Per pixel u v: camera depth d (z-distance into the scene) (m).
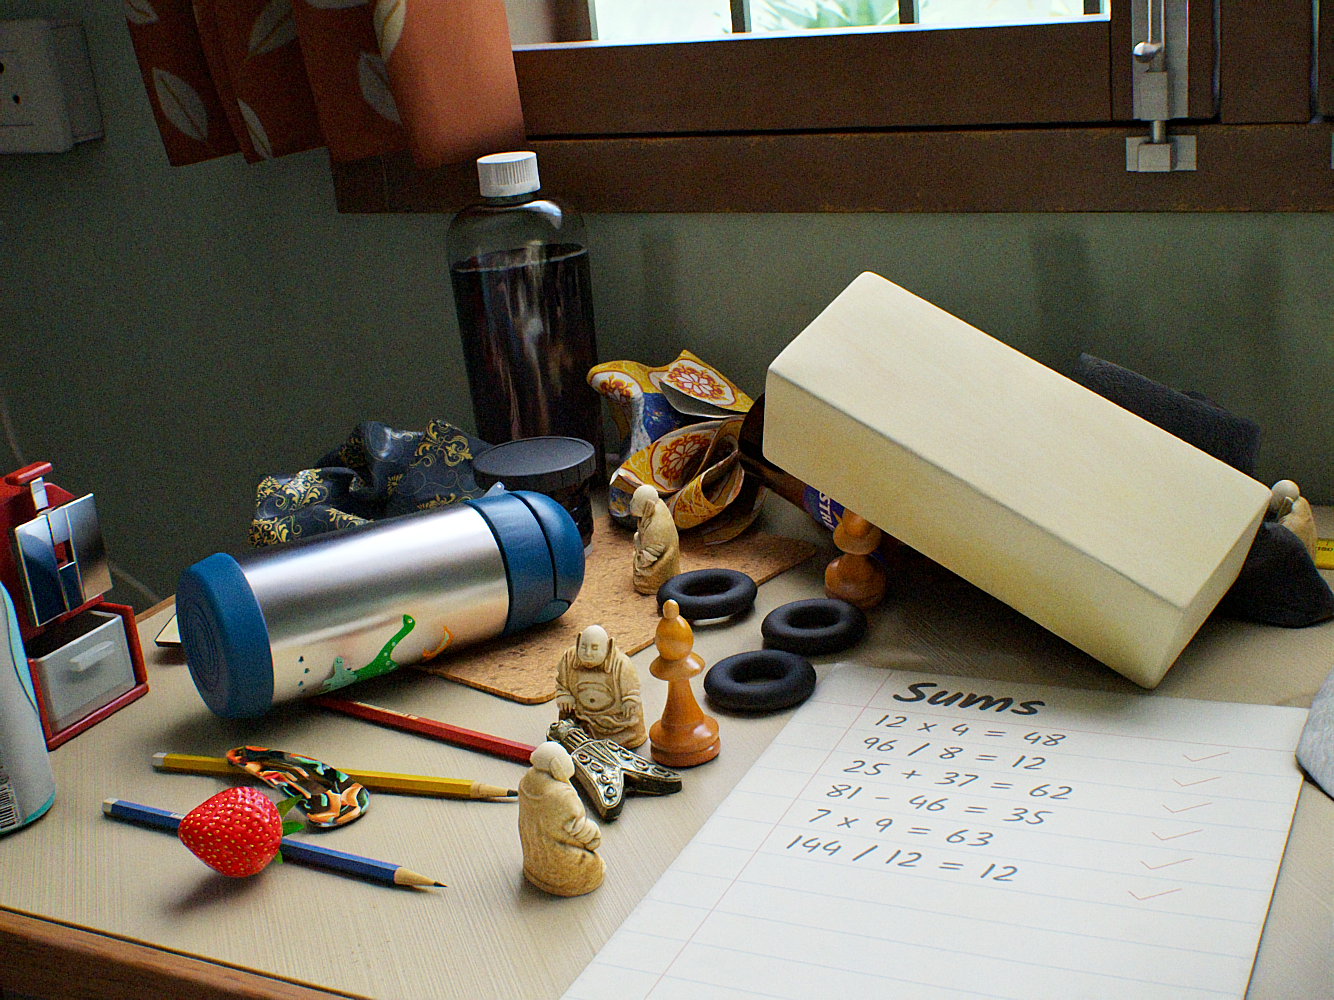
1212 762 0.713
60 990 0.681
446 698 0.841
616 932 0.641
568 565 0.875
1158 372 0.991
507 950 0.638
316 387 1.280
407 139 1.044
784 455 0.845
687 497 0.968
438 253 1.191
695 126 1.063
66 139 1.256
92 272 1.345
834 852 0.678
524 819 0.671
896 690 0.801
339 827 0.734
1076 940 0.609
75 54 1.263
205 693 0.825
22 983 0.692
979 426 0.786
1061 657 0.818
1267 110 0.910
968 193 0.998
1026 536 0.764
